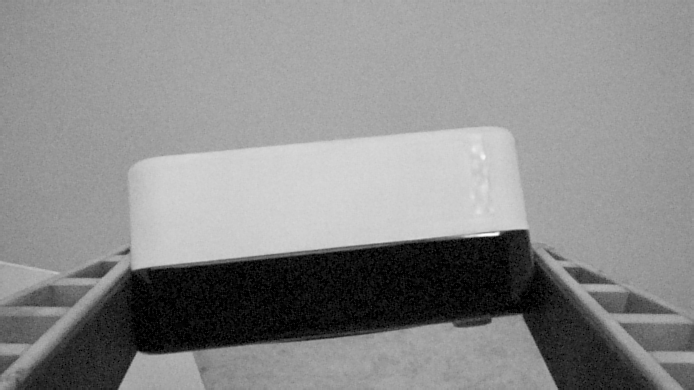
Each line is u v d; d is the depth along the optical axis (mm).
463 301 114
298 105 442
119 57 442
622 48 377
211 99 452
